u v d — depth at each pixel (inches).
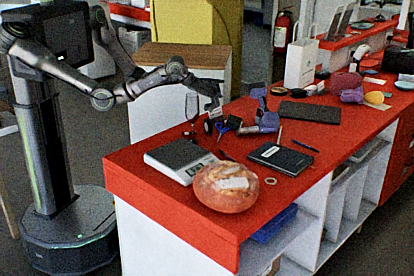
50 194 89.87
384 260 95.44
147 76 66.09
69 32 74.21
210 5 151.13
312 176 61.27
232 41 168.57
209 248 53.98
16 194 116.56
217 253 53.14
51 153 87.59
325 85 95.74
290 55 90.43
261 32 291.89
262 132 72.62
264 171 62.34
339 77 88.23
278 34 167.75
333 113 80.67
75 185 102.97
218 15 155.94
